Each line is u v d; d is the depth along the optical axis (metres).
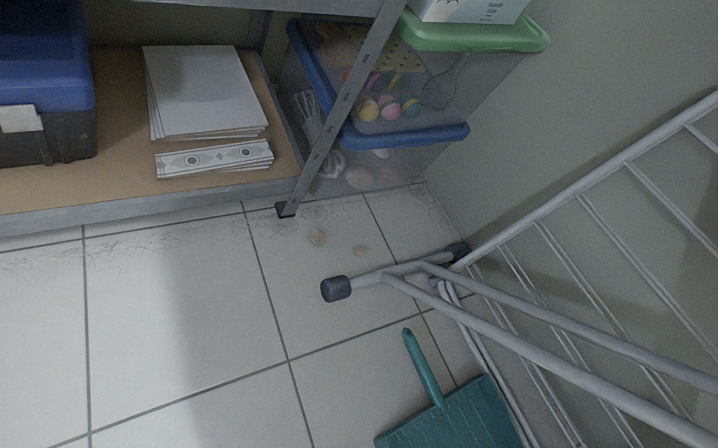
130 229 0.753
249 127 0.790
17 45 0.542
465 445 0.689
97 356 0.612
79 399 0.574
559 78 0.744
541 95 0.777
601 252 0.704
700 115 0.552
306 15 0.998
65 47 0.566
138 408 0.587
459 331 0.828
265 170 0.765
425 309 0.836
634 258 0.660
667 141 0.608
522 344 0.541
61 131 0.585
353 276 0.834
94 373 0.598
